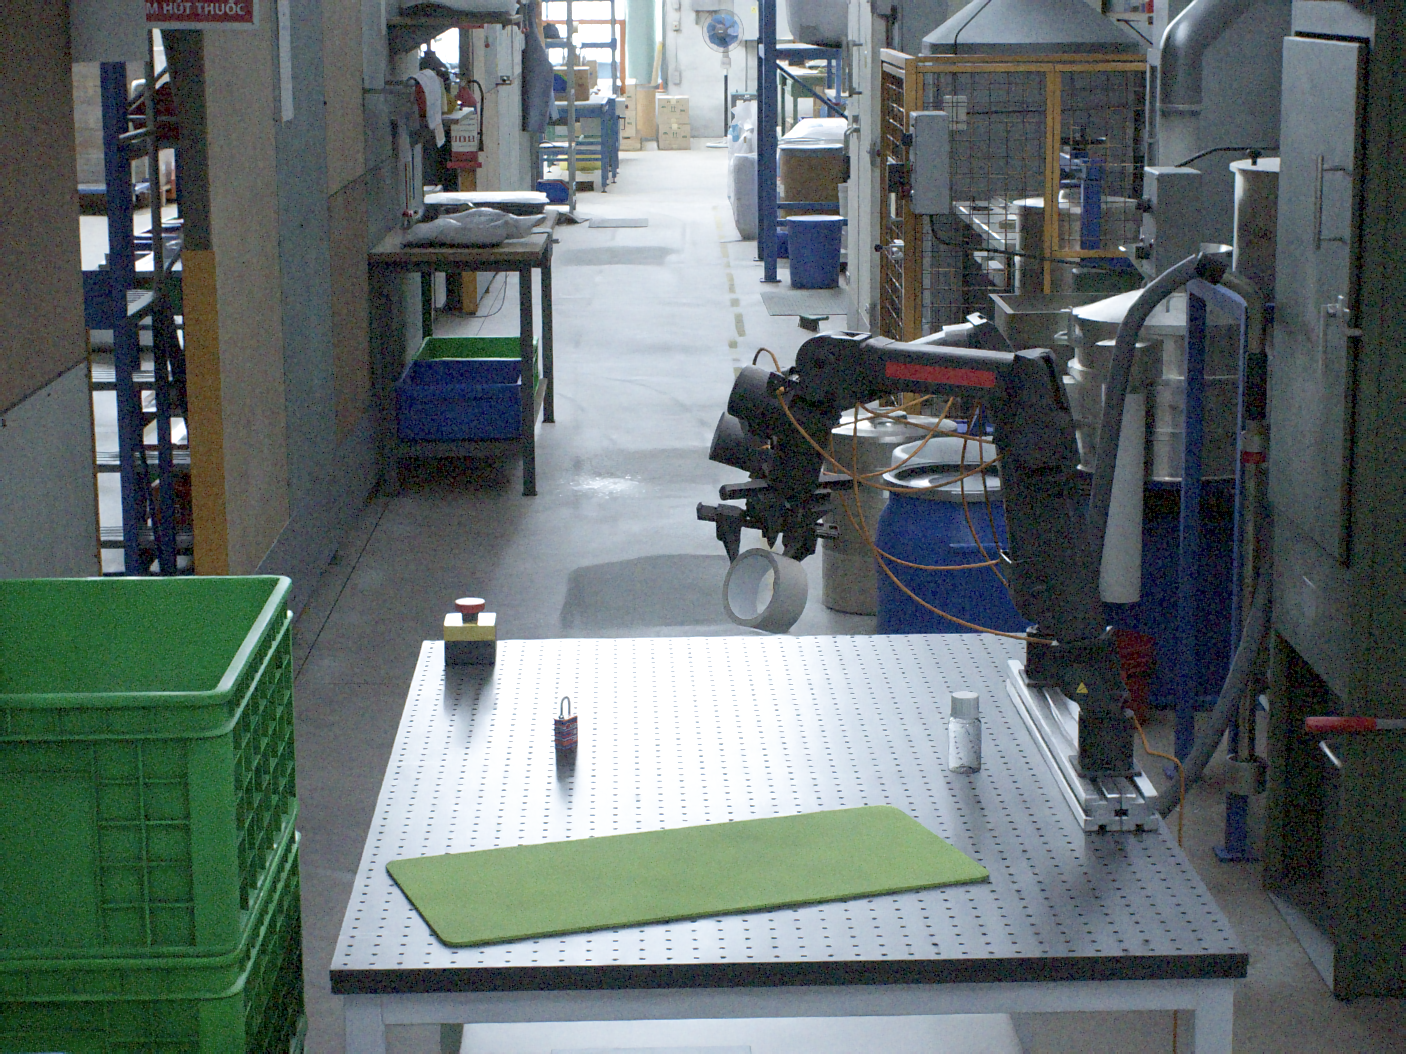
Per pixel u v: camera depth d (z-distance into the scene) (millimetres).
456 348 10210
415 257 8856
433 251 8865
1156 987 2609
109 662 3586
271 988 3357
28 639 3578
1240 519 5166
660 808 3057
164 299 6415
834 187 16480
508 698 3527
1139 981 2607
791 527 3183
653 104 28095
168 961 3048
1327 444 4518
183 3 5747
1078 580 2996
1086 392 6364
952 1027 3841
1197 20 6270
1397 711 4470
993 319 10300
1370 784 4493
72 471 4463
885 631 5878
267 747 3353
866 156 11419
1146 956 2591
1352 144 4333
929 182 7272
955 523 5735
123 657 3586
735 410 3086
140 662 3587
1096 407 6333
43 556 4252
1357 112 4312
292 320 7080
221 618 3579
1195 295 5631
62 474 4390
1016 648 3767
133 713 3001
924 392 3013
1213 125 6840
